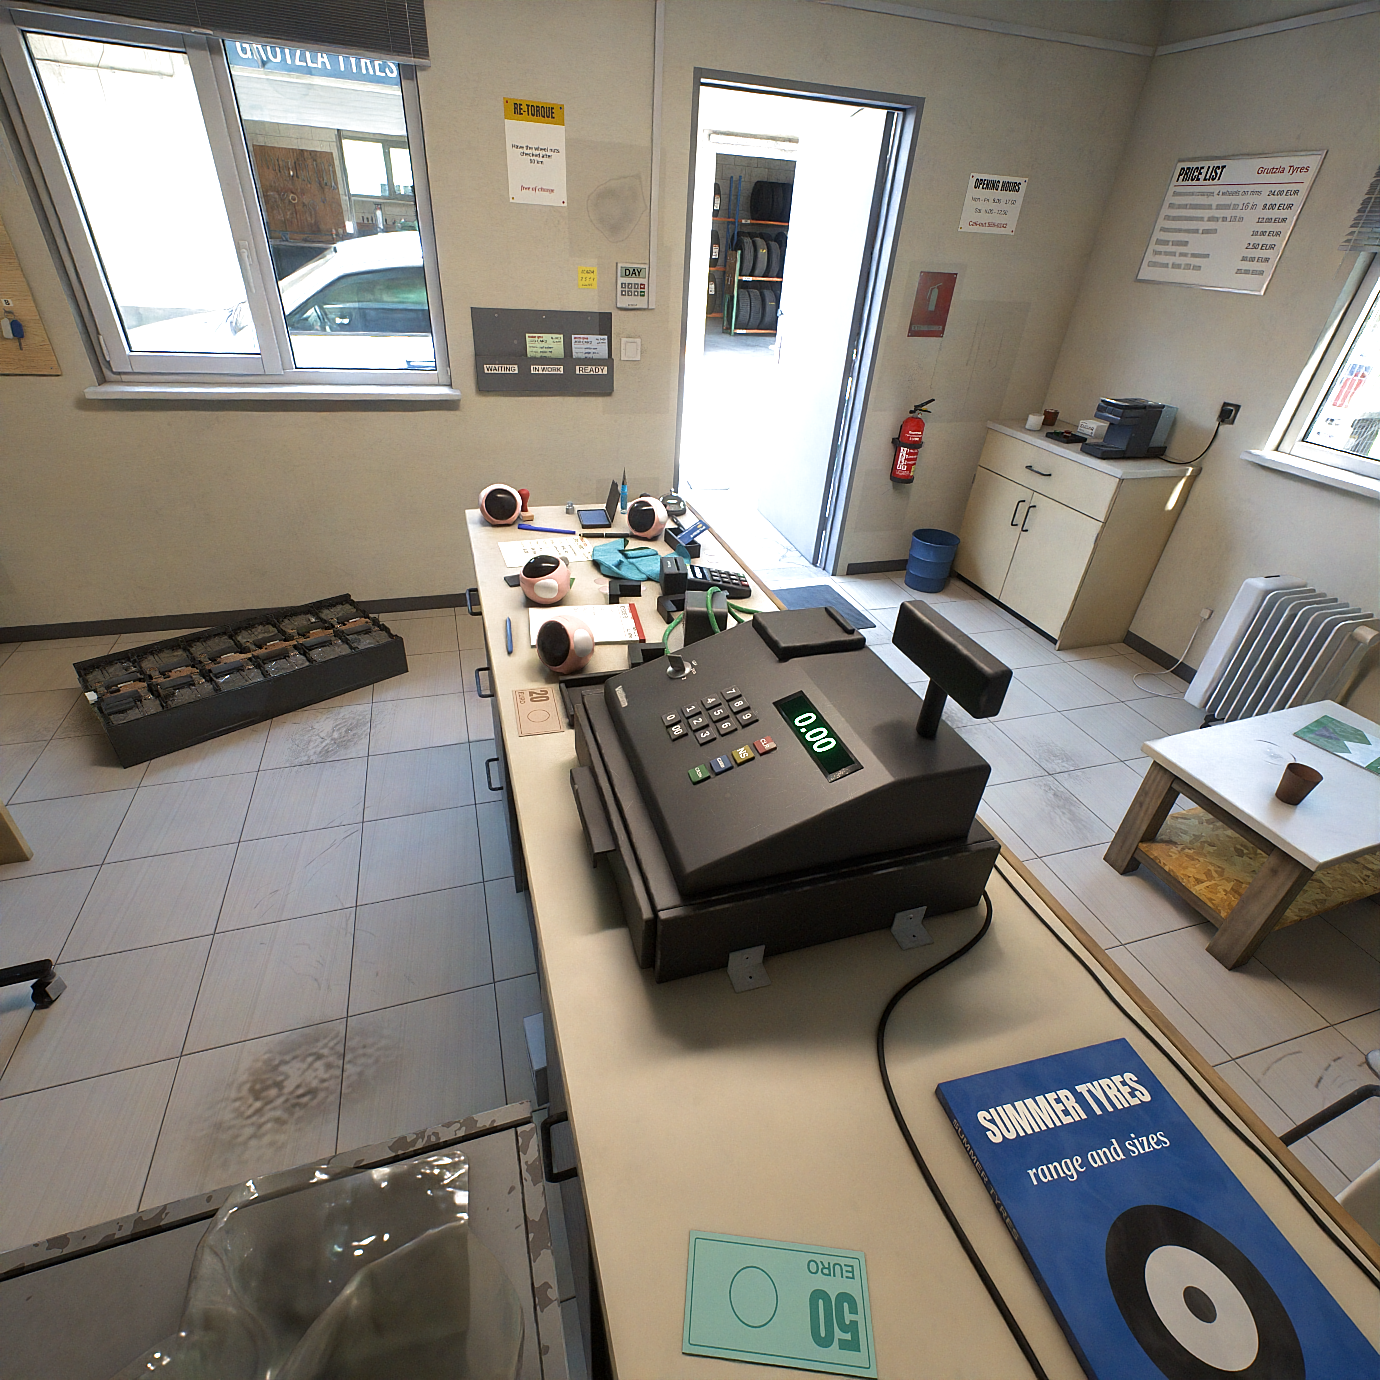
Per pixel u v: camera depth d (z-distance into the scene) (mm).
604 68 2571
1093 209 3389
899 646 806
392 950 1856
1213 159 2924
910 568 3926
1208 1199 605
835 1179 611
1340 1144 1602
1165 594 3326
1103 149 3258
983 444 3884
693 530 1743
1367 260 2542
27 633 2951
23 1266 480
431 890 2024
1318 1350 528
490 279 2796
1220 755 2030
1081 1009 761
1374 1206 717
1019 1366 519
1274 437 2852
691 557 1705
